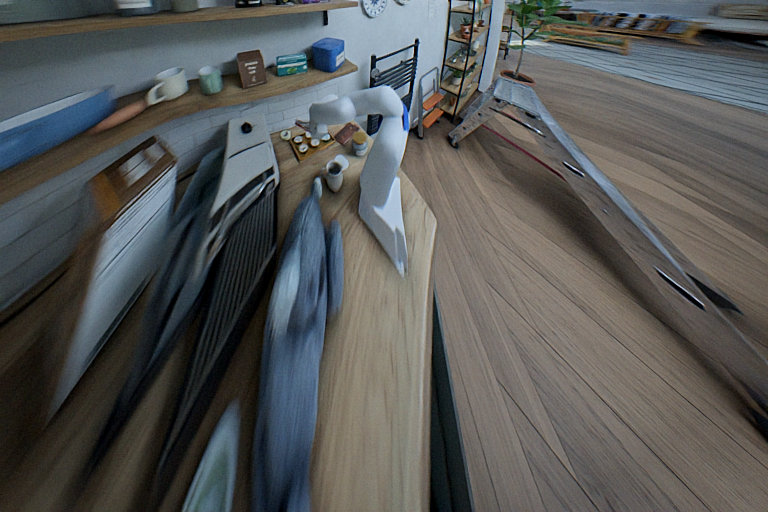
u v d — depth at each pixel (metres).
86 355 0.377
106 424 0.342
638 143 1.519
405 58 1.307
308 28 0.841
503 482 0.664
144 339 0.307
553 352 0.773
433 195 0.983
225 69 0.641
